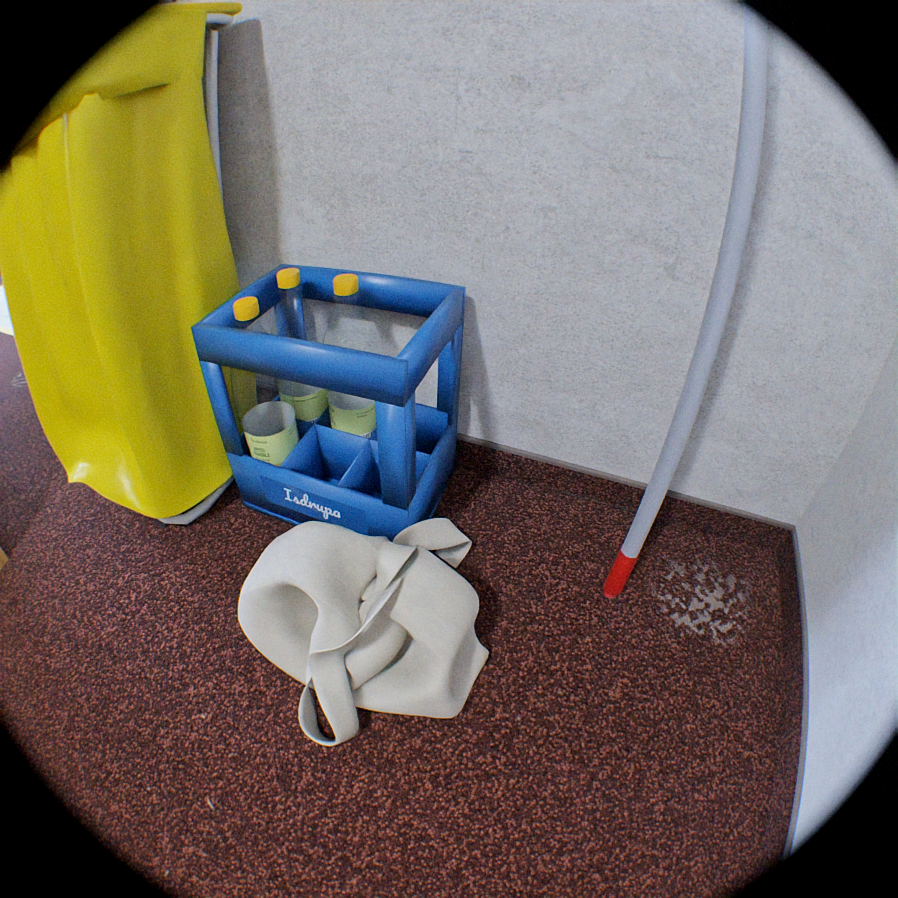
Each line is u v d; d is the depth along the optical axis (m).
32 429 0.789
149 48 0.275
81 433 0.601
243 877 0.298
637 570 0.633
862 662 0.322
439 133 0.467
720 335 0.376
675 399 0.578
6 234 0.379
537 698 0.498
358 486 0.643
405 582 0.484
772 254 0.413
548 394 0.644
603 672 0.520
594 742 0.453
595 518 0.703
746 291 0.455
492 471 0.758
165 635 0.513
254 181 0.572
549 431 0.682
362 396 0.470
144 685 0.454
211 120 0.484
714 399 0.555
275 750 0.428
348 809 0.386
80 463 0.588
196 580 0.583
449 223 0.539
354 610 0.481
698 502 0.653
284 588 0.487
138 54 0.267
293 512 0.647
